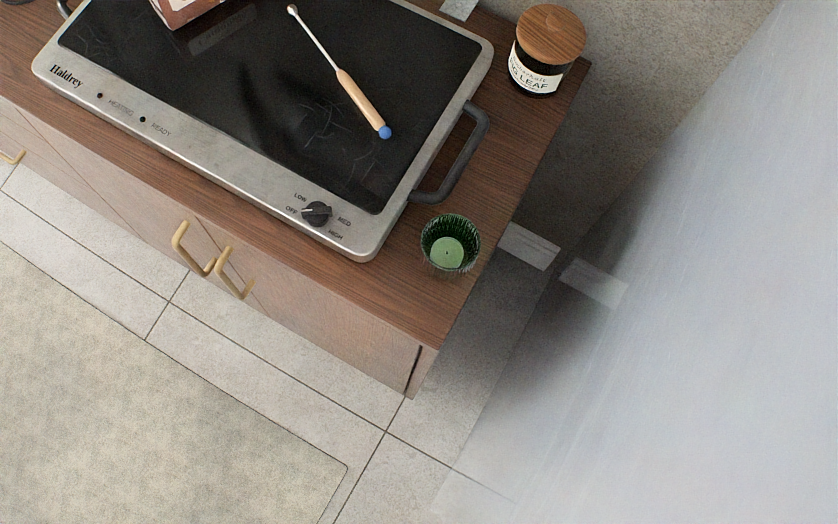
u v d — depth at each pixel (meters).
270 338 1.547
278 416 1.493
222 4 0.829
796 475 0.234
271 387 1.512
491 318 1.586
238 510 1.418
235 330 1.549
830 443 0.223
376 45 0.818
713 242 0.498
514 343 1.569
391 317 0.763
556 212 1.360
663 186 0.808
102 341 1.518
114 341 1.520
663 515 0.333
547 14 0.784
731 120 0.625
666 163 0.865
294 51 0.810
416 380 1.072
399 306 0.767
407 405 1.514
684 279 0.526
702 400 0.366
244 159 0.768
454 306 0.770
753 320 0.353
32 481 1.405
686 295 0.500
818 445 0.230
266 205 0.753
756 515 0.247
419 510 1.442
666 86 0.864
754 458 0.274
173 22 0.798
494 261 1.630
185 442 1.457
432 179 0.818
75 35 0.808
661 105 0.903
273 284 0.968
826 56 0.427
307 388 1.515
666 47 0.801
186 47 0.807
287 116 0.782
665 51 0.808
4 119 1.017
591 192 1.216
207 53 0.805
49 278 1.558
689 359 0.422
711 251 0.492
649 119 0.944
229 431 1.471
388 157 0.771
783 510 0.230
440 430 1.500
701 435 0.342
